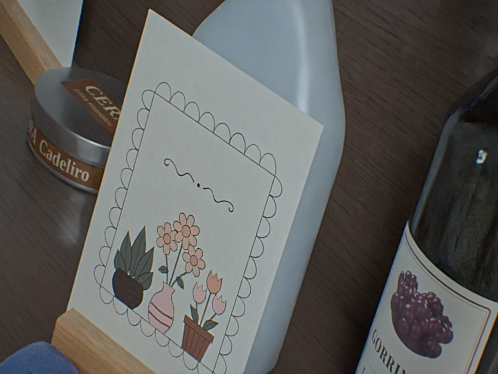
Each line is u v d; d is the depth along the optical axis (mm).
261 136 619
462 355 607
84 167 818
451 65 758
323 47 673
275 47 674
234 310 640
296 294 717
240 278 636
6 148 832
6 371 555
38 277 731
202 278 646
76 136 810
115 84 886
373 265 811
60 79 861
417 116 778
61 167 821
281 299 706
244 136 623
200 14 902
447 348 607
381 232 804
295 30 668
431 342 609
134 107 650
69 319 676
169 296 657
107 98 864
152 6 937
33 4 946
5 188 793
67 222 789
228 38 691
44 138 825
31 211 783
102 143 812
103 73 973
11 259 735
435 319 606
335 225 830
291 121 611
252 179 625
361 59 805
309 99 669
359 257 818
